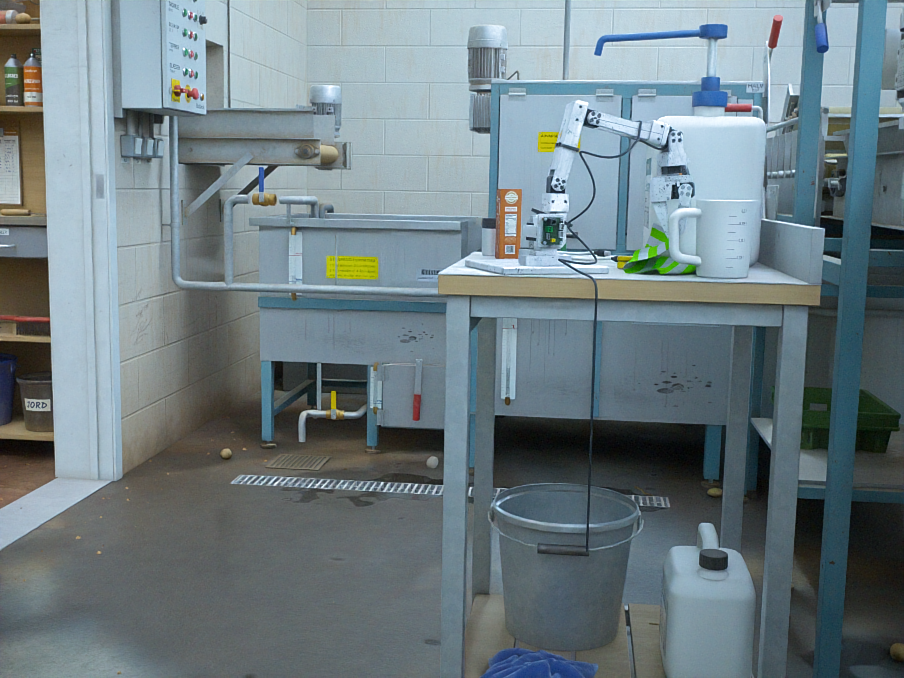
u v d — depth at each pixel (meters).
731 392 2.101
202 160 4.279
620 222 3.863
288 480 3.781
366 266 4.066
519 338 3.778
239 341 5.047
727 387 3.708
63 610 2.596
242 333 5.088
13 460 3.970
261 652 2.383
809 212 2.428
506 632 2.026
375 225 4.012
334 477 3.817
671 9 5.778
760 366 3.580
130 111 3.696
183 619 2.555
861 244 1.944
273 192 5.512
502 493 2.085
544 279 1.606
